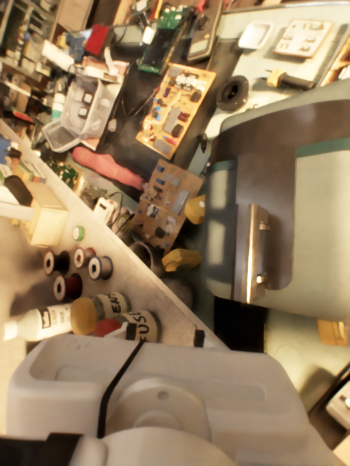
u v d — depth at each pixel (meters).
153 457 0.079
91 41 1.113
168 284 0.587
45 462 0.076
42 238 0.619
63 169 1.200
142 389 0.128
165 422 0.127
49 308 0.448
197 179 0.594
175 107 0.746
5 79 2.503
